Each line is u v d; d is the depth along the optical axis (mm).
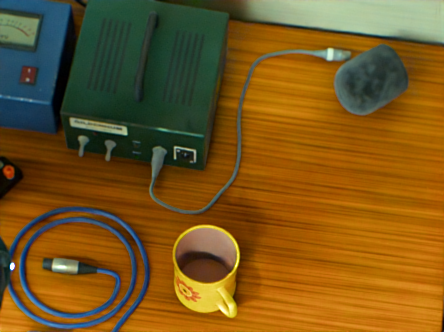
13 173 1630
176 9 1665
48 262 1590
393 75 1670
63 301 1587
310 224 1655
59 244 1620
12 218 1631
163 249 1626
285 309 1601
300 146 1704
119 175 1668
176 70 1625
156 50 1636
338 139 1712
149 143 1624
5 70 1624
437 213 1673
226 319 1590
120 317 1583
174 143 1614
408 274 1633
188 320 1587
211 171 1679
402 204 1676
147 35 1599
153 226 1639
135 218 1643
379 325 1600
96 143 1646
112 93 1605
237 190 1669
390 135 1720
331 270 1628
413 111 1738
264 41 1771
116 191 1658
